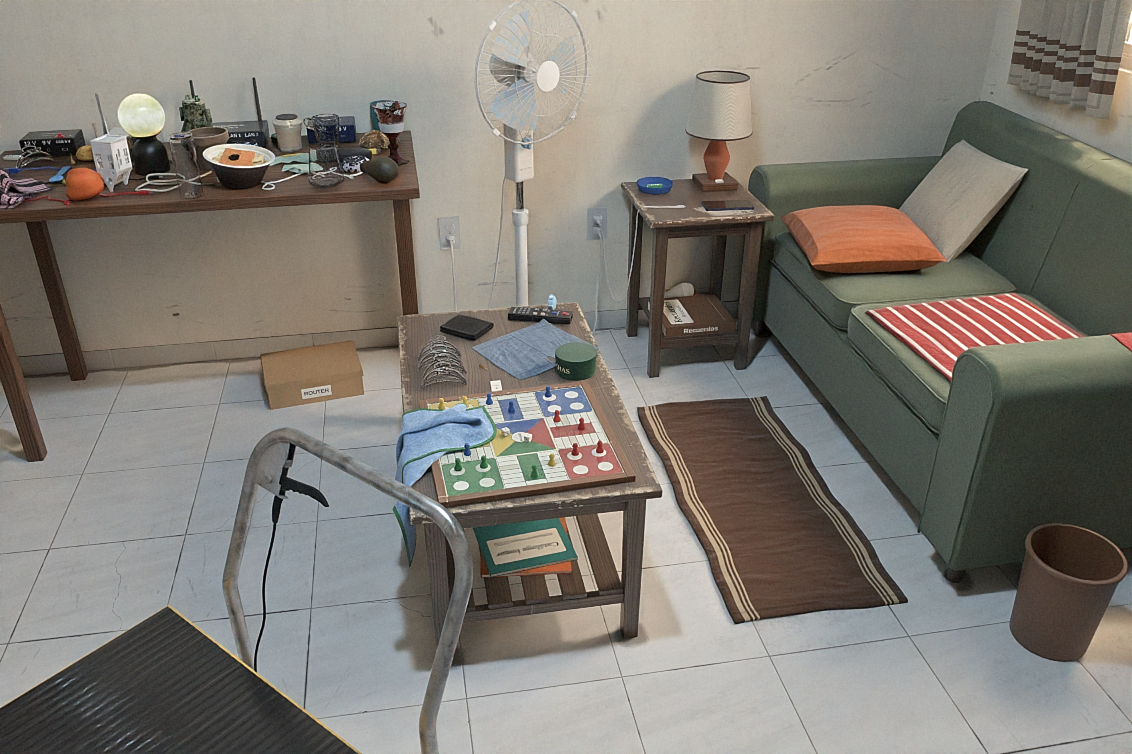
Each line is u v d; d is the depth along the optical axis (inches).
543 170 123.81
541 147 122.27
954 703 77.51
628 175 126.23
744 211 115.77
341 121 113.42
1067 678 79.78
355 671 80.44
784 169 122.66
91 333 123.50
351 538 95.71
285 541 95.26
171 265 121.06
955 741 74.23
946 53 125.83
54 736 43.92
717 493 102.01
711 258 134.43
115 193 97.14
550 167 123.78
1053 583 77.97
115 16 106.12
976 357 79.20
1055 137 109.09
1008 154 113.73
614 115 121.94
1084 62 105.18
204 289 123.38
